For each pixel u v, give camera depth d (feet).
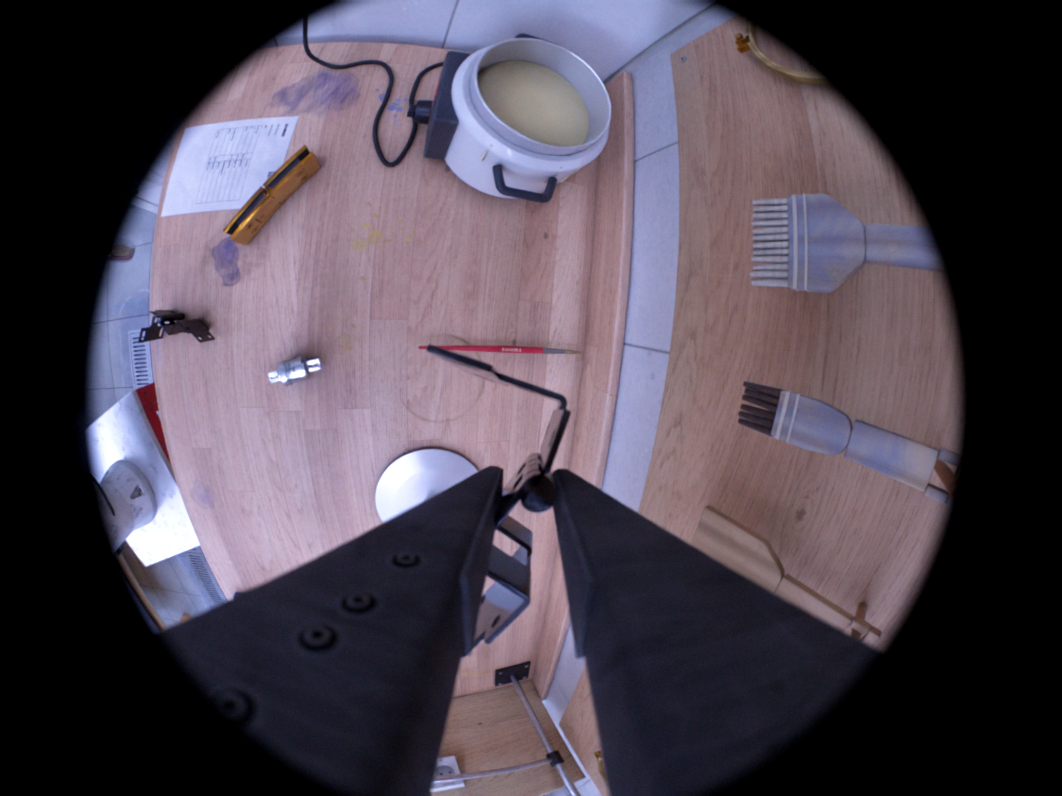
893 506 0.344
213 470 0.959
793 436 0.495
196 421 0.890
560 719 1.763
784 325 0.613
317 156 0.842
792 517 0.583
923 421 0.298
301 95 0.709
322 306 1.026
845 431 0.392
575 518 0.207
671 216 0.982
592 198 1.303
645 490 1.111
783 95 0.419
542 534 1.686
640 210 1.126
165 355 0.769
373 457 1.245
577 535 0.178
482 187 1.051
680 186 0.854
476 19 0.712
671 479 0.993
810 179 0.455
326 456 1.165
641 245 1.151
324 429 1.138
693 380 0.909
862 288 0.408
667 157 0.936
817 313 0.525
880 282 0.365
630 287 1.239
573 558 0.170
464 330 1.261
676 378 0.975
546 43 0.646
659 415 1.125
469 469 1.391
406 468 1.275
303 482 1.146
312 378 1.075
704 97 0.652
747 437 0.730
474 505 0.219
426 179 1.037
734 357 0.765
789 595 0.453
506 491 0.343
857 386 0.445
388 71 0.798
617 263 1.208
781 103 0.436
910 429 0.326
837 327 0.481
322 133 0.815
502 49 0.644
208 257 0.771
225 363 0.909
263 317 0.939
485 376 0.347
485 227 1.178
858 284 0.416
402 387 1.225
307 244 0.939
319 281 0.997
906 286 0.310
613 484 1.381
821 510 0.511
